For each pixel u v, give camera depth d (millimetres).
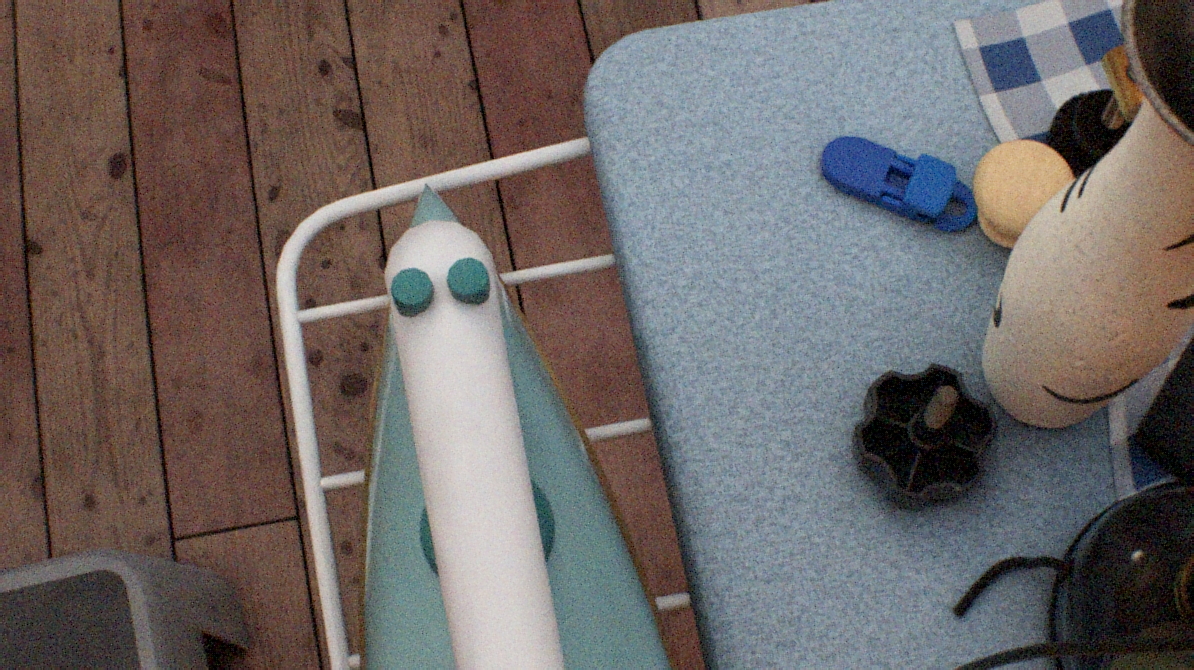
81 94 1620
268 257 1554
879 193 593
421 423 447
